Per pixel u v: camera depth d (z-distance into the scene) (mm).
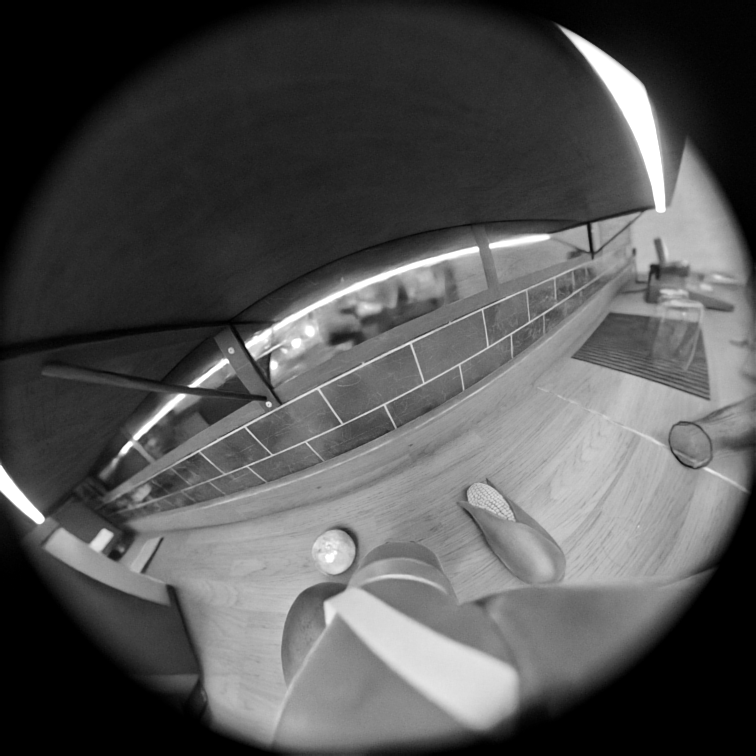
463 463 236
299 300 170
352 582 59
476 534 138
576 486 111
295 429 227
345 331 195
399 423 265
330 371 207
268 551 188
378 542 175
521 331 263
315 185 50
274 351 183
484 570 99
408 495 229
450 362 246
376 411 246
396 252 173
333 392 220
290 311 172
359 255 166
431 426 258
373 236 137
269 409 199
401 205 93
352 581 60
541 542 72
